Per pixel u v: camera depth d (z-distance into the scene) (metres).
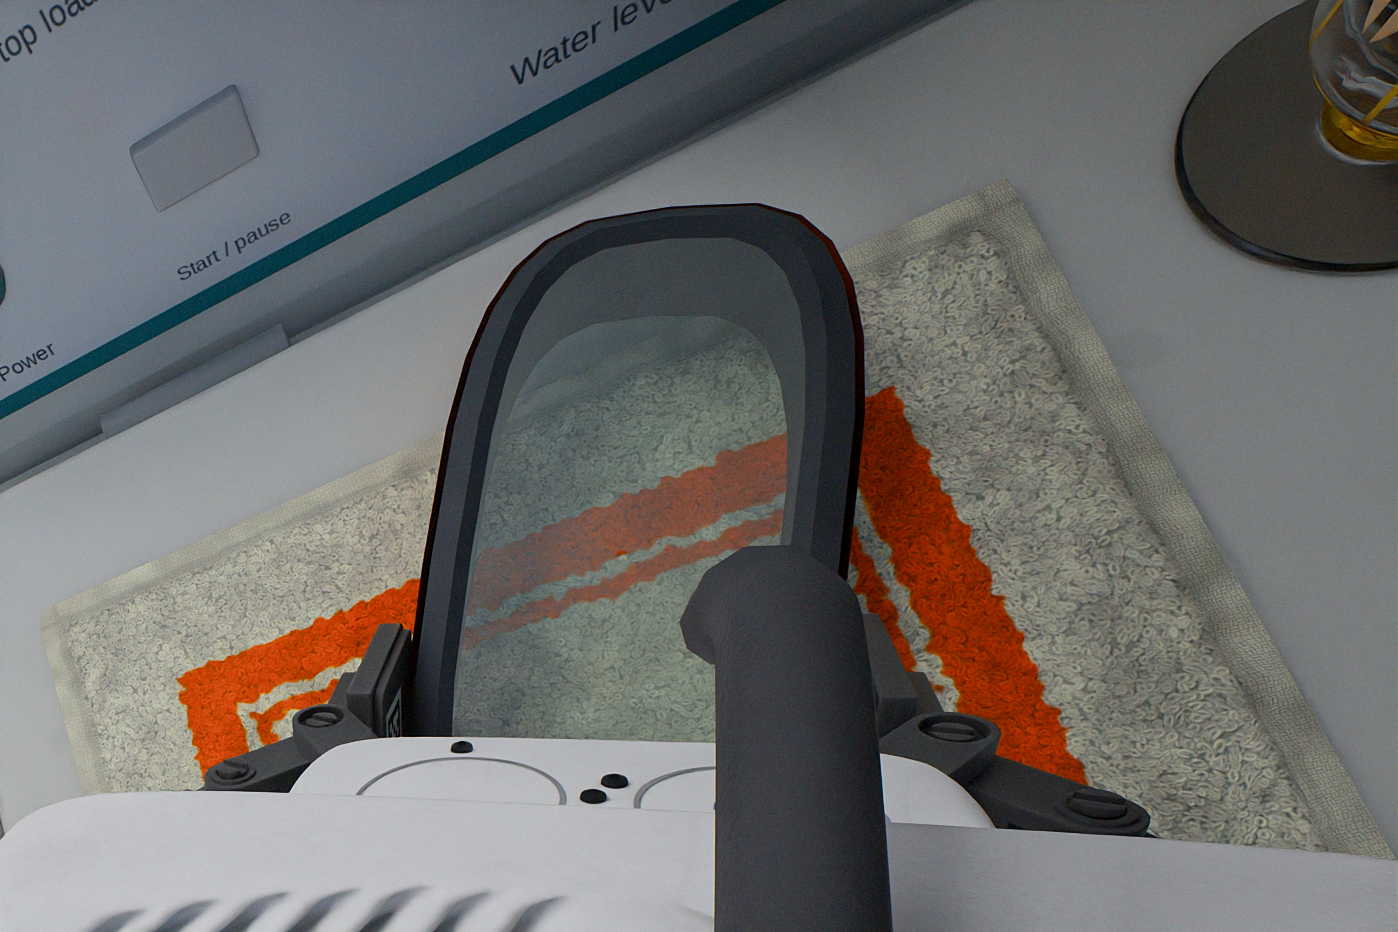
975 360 0.219
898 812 0.135
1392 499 0.193
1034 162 0.222
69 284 0.291
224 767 0.203
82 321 0.302
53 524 0.309
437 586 0.225
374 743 0.180
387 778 0.166
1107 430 0.208
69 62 0.240
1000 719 0.210
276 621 0.274
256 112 0.257
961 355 0.220
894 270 0.227
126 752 0.286
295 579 0.273
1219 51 0.211
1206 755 0.196
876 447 0.224
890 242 0.227
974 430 0.217
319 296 0.309
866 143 0.235
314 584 0.271
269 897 0.058
